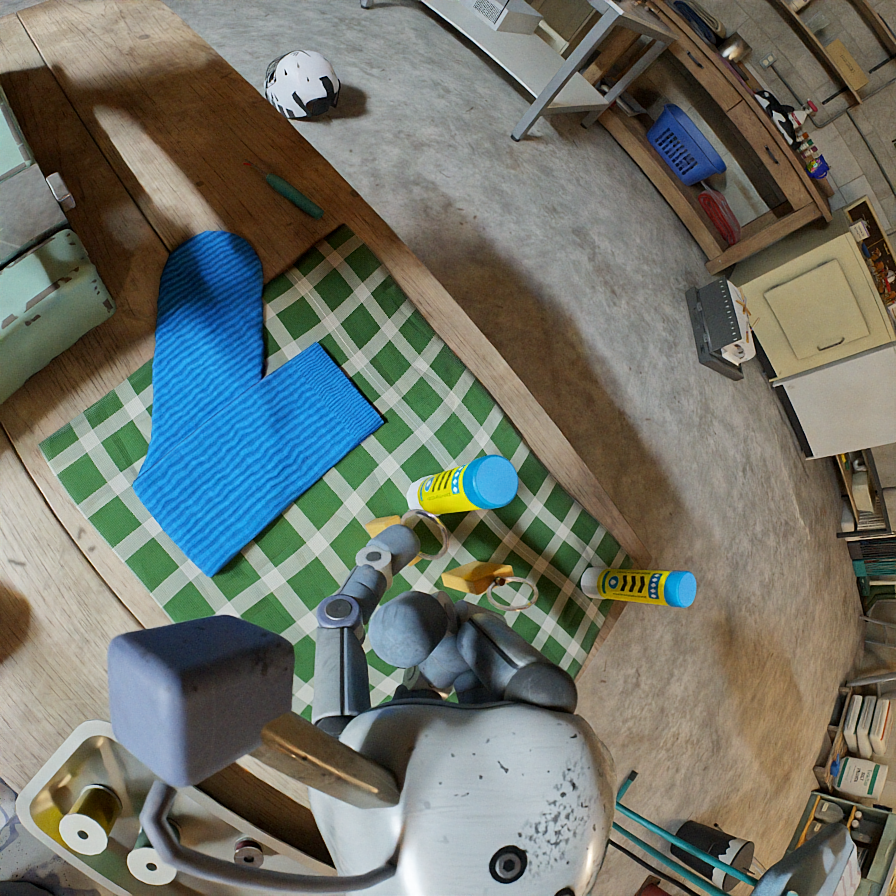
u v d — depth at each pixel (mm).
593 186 1797
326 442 257
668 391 1666
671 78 1893
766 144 1452
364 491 266
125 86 223
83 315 176
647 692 1303
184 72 252
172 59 247
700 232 2062
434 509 247
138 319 217
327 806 74
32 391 177
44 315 149
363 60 1328
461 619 135
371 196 1195
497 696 97
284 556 235
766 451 2071
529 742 74
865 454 2287
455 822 60
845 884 368
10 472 163
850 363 1751
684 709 1383
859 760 1936
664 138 2093
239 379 239
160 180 234
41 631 156
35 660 149
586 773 71
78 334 183
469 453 306
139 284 220
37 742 135
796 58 1302
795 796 1841
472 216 1366
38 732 137
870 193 1515
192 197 245
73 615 168
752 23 1314
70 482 182
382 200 1210
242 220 261
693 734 1389
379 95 1316
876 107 1169
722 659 1549
